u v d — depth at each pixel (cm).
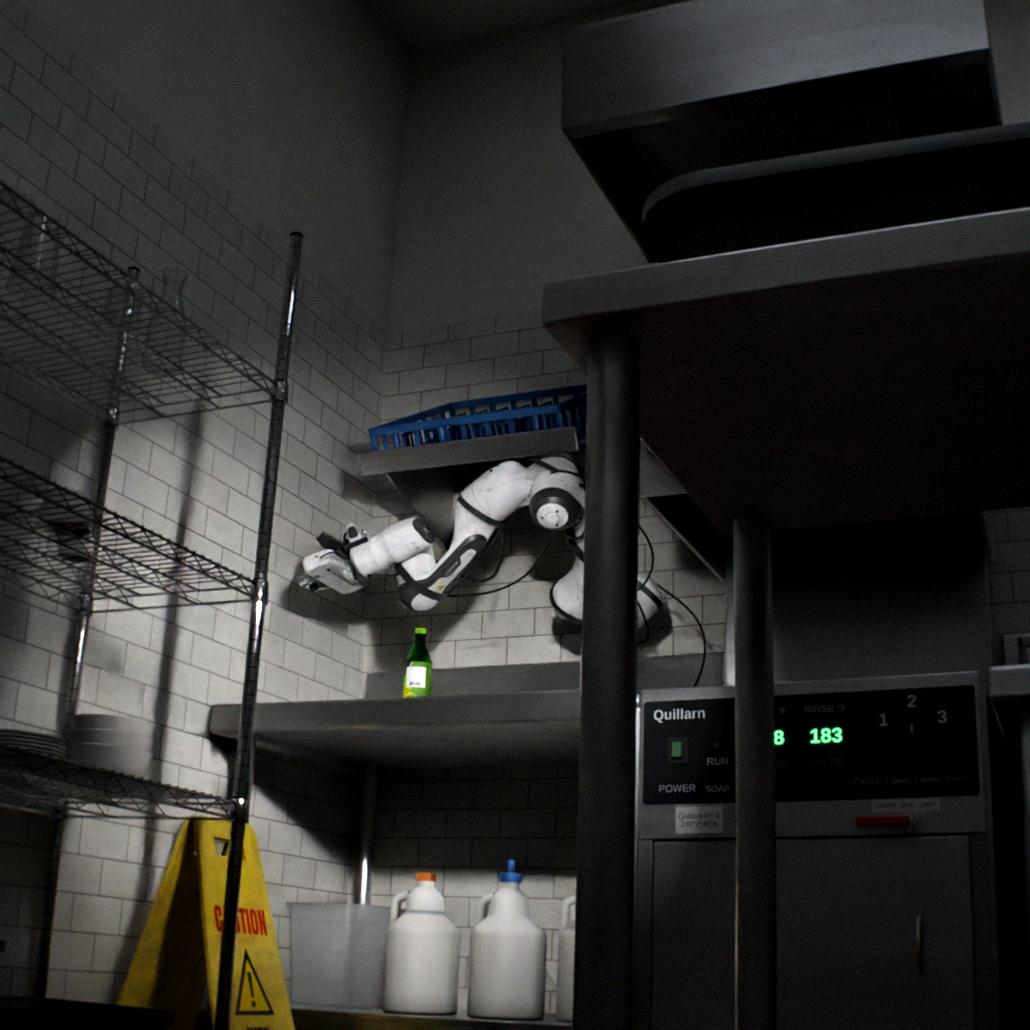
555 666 347.8
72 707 256.0
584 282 106.3
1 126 257.7
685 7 294.1
